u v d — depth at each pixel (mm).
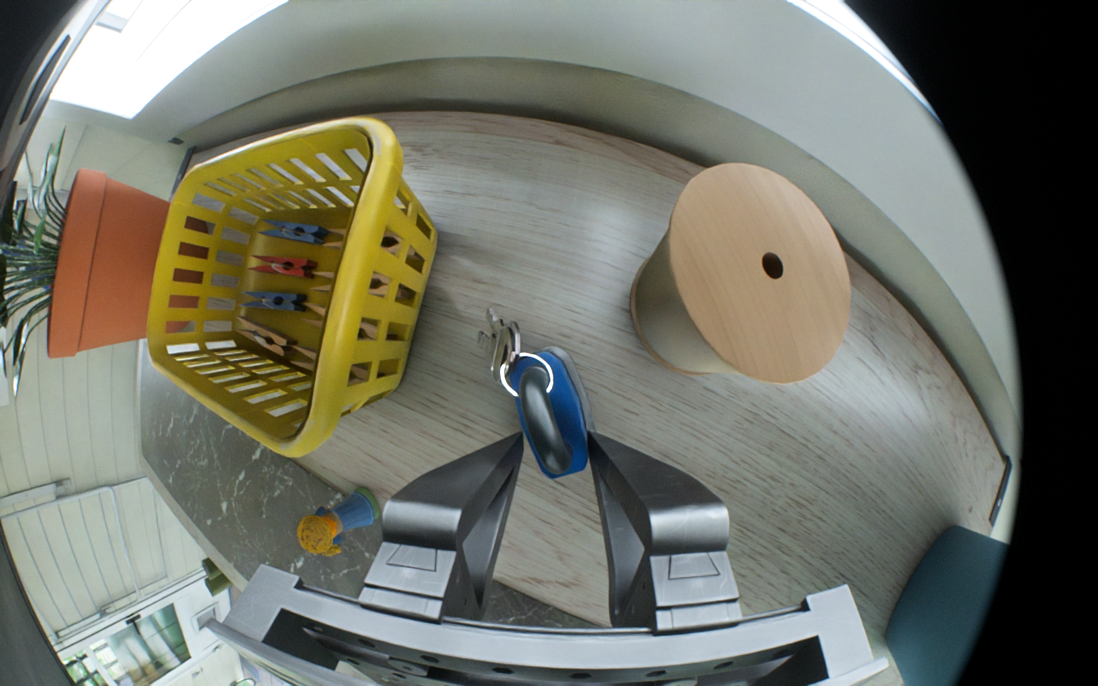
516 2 67
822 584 119
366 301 132
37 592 573
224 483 300
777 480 132
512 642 54
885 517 94
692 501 62
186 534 1526
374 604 65
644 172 135
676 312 90
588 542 179
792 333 64
